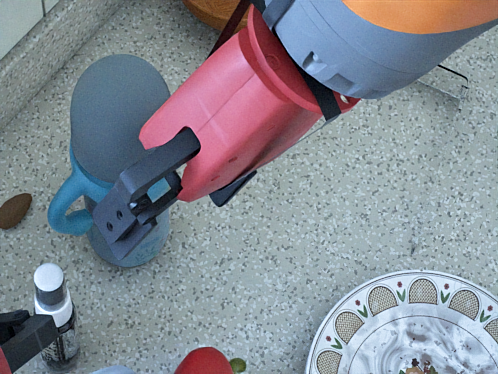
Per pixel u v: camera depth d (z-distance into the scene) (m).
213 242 1.011
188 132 0.709
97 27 1.096
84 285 0.988
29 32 1.023
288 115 0.691
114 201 0.753
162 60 1.090
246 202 1.029
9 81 1.016
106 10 1.093
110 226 0.764
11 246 1.001
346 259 1.009
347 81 0.657
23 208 1.015
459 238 1.023
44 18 1.030
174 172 0.739
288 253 1.009
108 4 1.091
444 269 1.009
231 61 0.681
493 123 1.075
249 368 0.963
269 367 0.964
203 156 0.707
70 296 0.984
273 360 0.967
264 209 1.027
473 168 1.054
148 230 0.752
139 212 0.738
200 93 0.696
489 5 0.593
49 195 1.024
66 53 1.073
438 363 0.947
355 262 1.008
